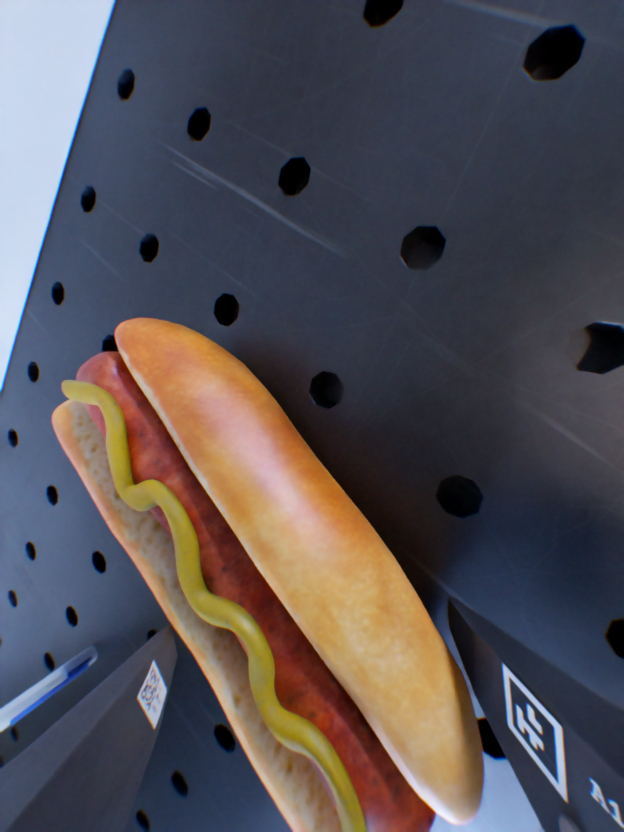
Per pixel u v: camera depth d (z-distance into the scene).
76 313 0.176
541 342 0.088
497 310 0.092
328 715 0.075
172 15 0.134
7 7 0.128
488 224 0.091
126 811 0.070
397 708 0.071
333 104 0.108
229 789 0.152
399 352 0.104
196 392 0.092
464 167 0.093
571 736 0.055
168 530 0.092
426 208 0.098
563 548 0.089
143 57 0.143
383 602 0.080
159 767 0.174
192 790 0.163
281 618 0.082
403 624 0.080
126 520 0.097
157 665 0.086
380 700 0.071
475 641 0.080
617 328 0.083
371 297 0.107
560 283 0.085
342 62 0.105
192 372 0.095
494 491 0.095
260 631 0.080
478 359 0.095
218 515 0.089
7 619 0.241
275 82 0.116
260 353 0.127
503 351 0.092
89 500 0.183
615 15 0.076
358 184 0.106
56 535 0.201
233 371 0.102
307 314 0.117
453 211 0.095
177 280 0.143
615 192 0.079
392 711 0.070
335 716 0.075
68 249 0.176
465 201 0.093
